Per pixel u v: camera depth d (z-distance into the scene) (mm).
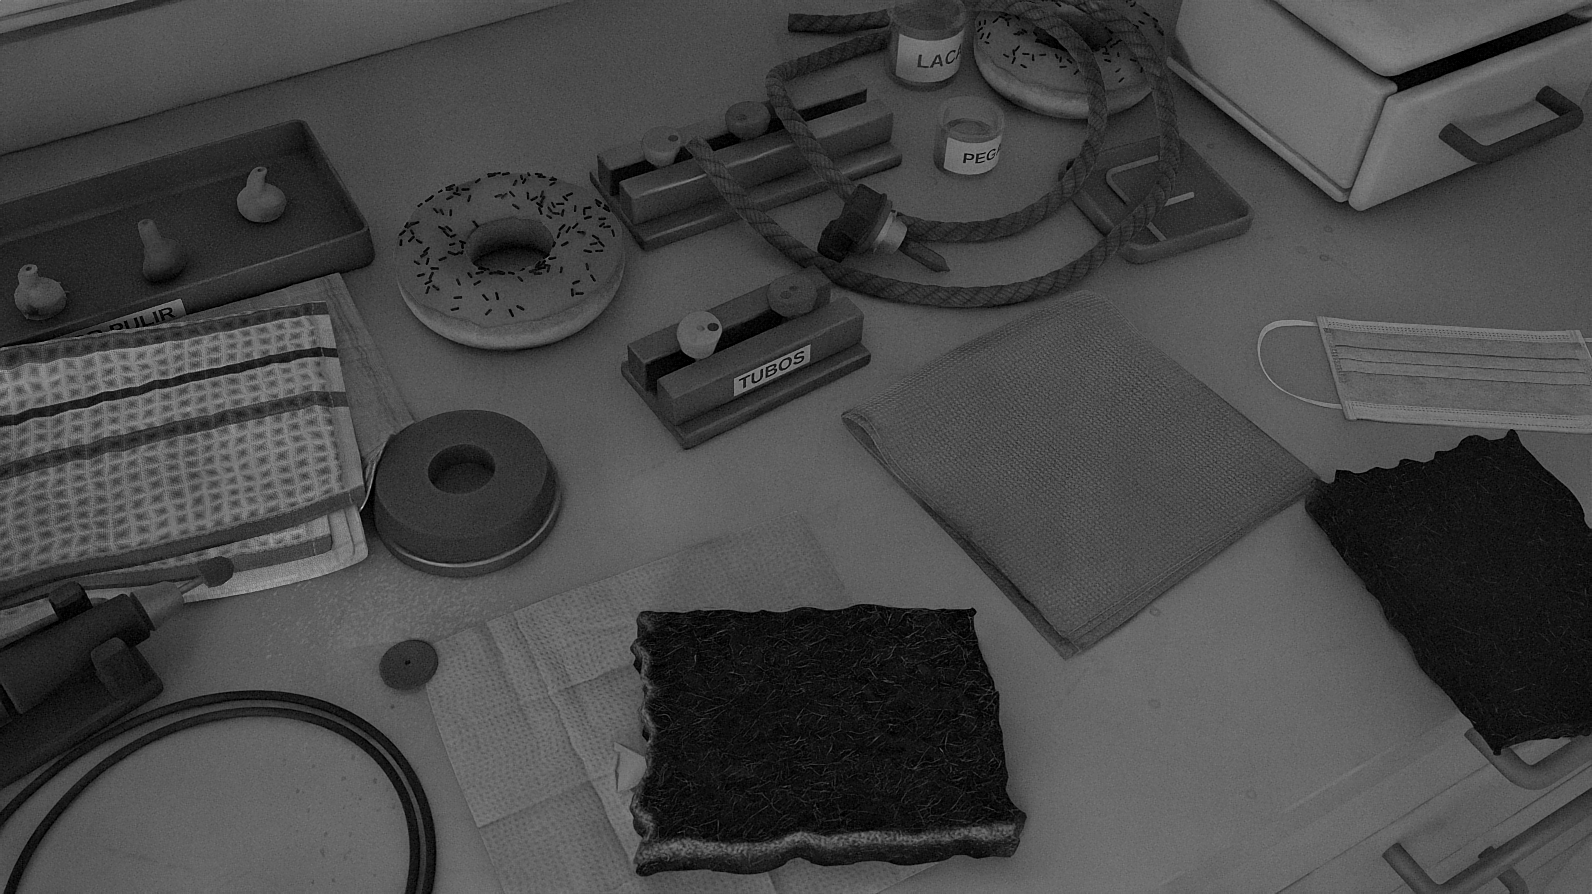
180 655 577
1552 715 557
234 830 530
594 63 846
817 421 670
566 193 715
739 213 738
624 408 671
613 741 557
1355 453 670
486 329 670
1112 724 572
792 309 671
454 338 680
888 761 535
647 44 861
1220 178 779
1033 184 789
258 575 596
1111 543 623
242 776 544
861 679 560
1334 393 694
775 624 575
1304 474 654
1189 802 551
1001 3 824
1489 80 746
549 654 582
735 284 729
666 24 875
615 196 757
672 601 601
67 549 589
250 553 599
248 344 671
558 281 675
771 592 606
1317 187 796
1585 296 746
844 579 613
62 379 649
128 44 766
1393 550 606
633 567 613
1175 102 842
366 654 580
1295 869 690
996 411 667
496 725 560
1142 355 693
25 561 584
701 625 572
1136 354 693
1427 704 583
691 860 520
